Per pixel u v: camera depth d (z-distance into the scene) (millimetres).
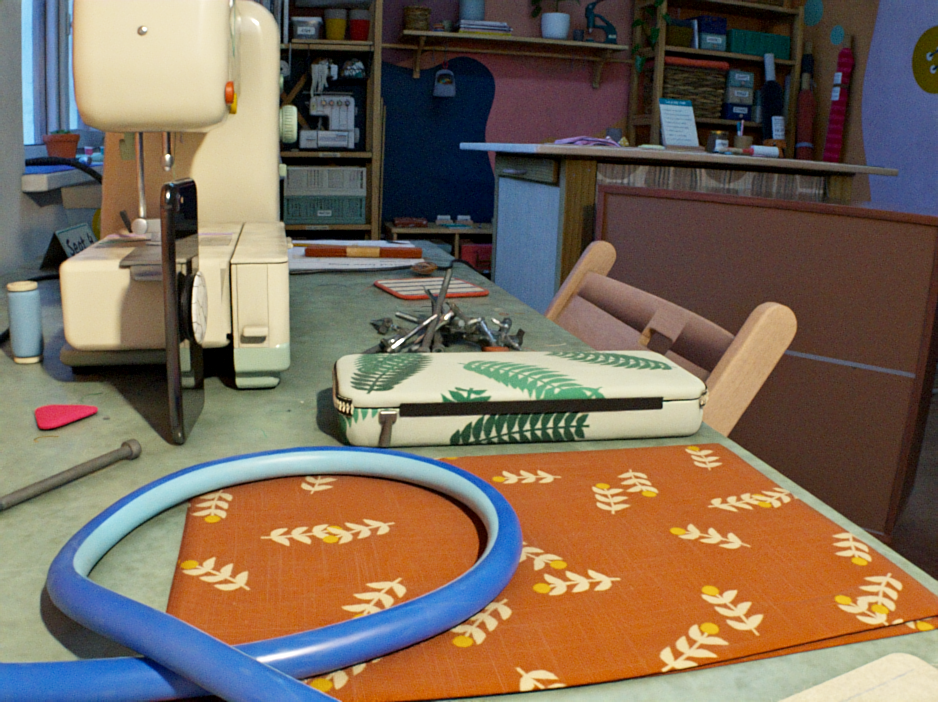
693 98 4139
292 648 227
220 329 491
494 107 4263
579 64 4298
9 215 1208
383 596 280
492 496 333
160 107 477
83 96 465
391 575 294
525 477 387
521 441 436
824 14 4174
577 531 333
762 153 2929
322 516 339
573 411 433
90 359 526
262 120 685
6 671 202
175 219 385
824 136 4278
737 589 288
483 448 429
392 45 3959
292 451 374
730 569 302
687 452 424
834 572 299
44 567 288
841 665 244
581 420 437
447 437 426
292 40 3634
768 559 310
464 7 3942
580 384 439
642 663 244
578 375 449
